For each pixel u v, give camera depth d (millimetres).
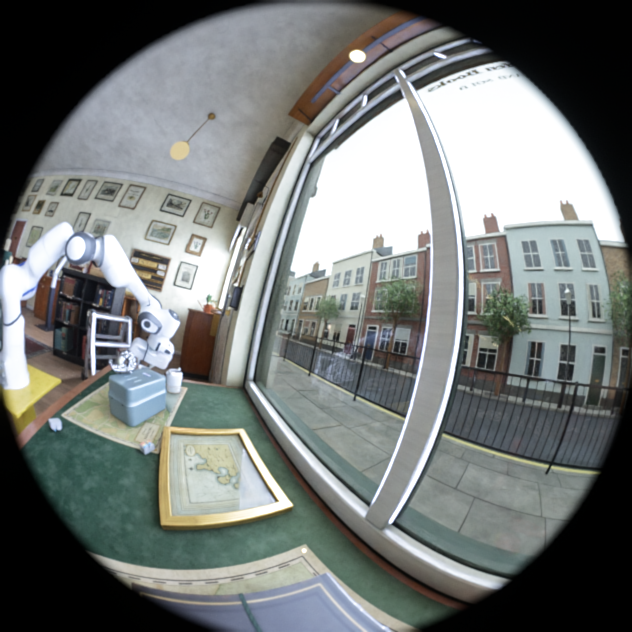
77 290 932
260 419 678
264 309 999
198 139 1595
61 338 765
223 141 1734
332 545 181
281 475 382
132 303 2474
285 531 206
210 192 3028
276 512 245
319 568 125
